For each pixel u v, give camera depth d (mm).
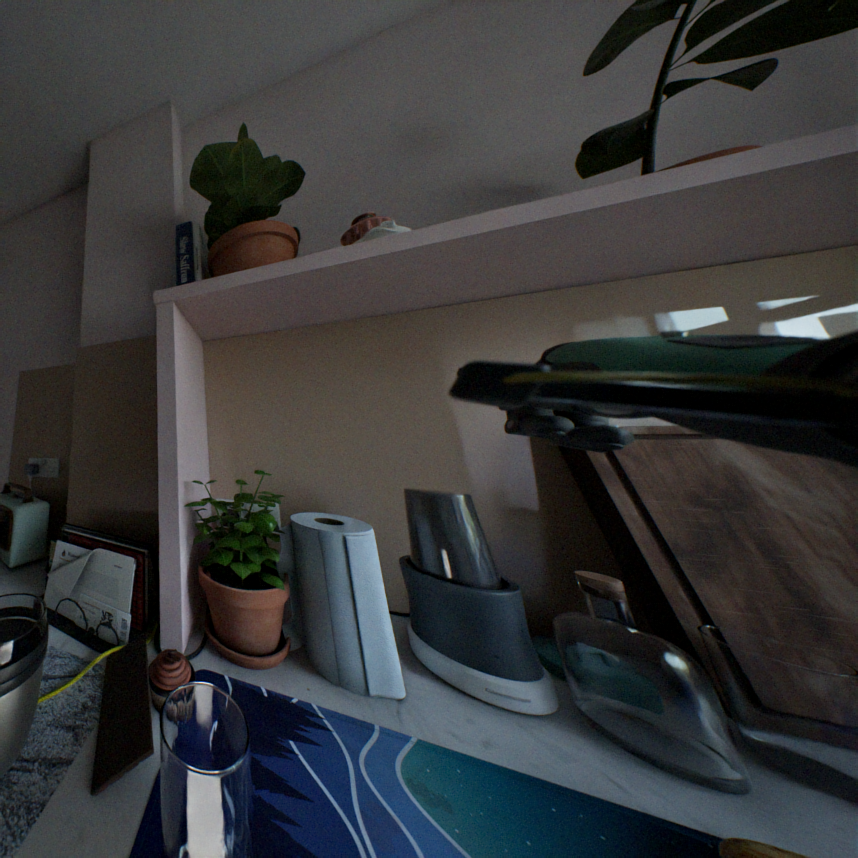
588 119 556
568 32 598
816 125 443
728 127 480
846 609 313
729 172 301
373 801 250
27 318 1195
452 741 299
